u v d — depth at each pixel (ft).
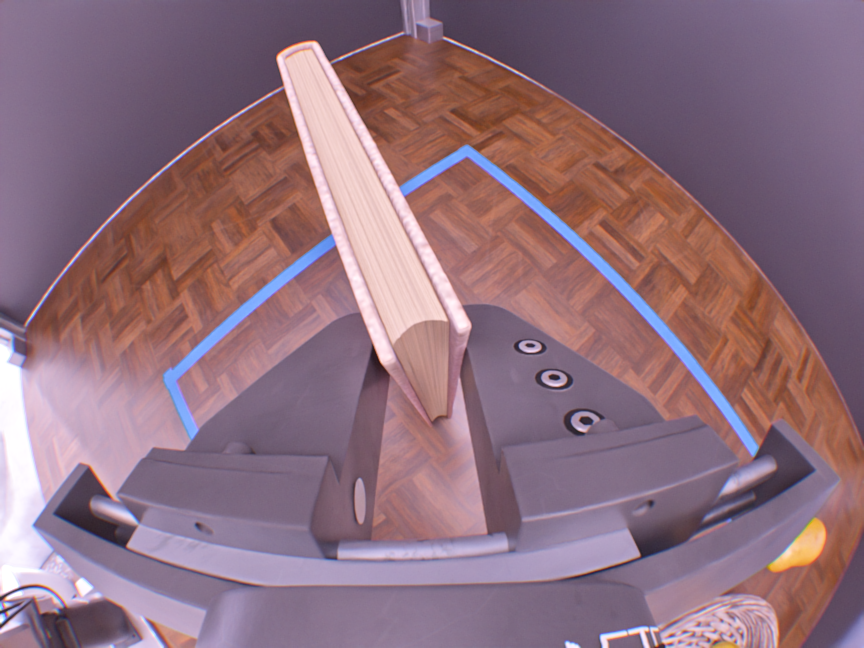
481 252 1.159
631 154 1.328
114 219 1.358
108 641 0.500
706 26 0.653
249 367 1.047
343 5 1.388
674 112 1.039
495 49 1.538
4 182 0.665
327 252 1.183
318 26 1.420
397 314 0.253
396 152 1.344
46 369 1.065
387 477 0.923
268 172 1.350
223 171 1.382
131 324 1.124
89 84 0.785
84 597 0.566
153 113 1.173
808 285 0.888
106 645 0.484
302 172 1.333
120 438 0.958
